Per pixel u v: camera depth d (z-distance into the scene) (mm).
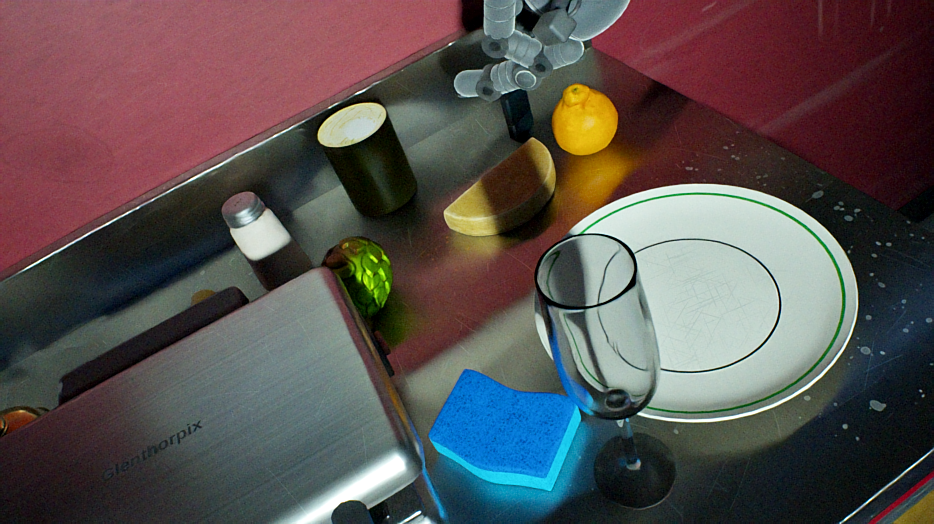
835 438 466
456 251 705
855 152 1386
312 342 493
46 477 472
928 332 500
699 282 583
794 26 1108
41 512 451
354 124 737
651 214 644
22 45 639
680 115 760
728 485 465
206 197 779
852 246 573
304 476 415
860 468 447
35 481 472
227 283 773
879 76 1289
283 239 707
